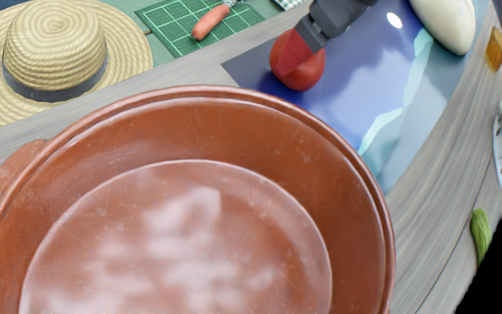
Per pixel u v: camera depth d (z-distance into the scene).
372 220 0.226
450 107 0.346
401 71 0.402
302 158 0.299
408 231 0.261
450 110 0.343
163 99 0.319
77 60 0.755
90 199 0.340
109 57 0.866
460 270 0.178
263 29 0.471
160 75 0.435
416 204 0.278
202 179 0.342
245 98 0.311
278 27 0.472
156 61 0.865
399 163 0.318
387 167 0.319
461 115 0.331
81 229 0.322
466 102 0.342
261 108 0.309
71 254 0.308
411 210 0.276
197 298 0.270
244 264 0.283
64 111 0.413
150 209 0.329
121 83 0.431
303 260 0.272
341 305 0.219
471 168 0.271
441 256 0.216
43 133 0.397
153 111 0.322
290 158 0.309
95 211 0.332
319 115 0.379
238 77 0.424
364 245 0.226
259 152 0.327
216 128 0.332
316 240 0.282
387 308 0.158
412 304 0.197
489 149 0.270
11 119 0.786
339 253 0.255
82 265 0.301
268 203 0.316
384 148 0.335
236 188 0.331
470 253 0.182
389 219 0.209
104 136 0.318
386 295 0.168
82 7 0.834
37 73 0.759
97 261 0.302
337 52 0.436
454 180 0.274
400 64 0.410
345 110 0.378
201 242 0.303
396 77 0.397
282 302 0.251
